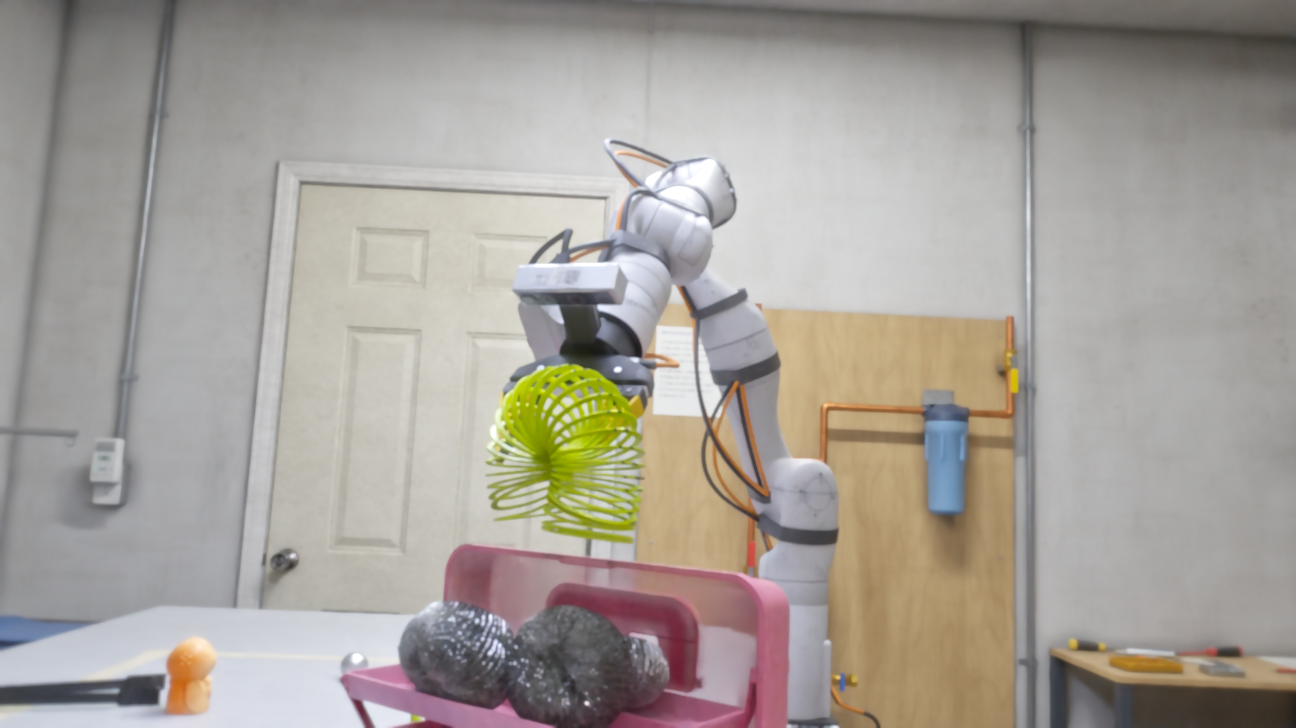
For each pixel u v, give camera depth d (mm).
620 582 2674
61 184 2768
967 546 2696
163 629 1810
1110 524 2733
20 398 2690
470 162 2811
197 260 2752
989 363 2762
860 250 2811
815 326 2761
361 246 2777
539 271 748
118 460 2604
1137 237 2840
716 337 1209
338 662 1576
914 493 2710
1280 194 2870
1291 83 2914
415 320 2749
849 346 2757
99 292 2733
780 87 2867
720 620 714
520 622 840
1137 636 2696
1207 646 2698
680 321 2752
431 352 2738
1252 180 2872
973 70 2891
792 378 2741
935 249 2818
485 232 2786
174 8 2843
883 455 2721
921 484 2714
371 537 2670
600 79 2854
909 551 2689
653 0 2873
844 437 2724
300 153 2800
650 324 811
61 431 2438
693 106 2851
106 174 2776
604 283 720
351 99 2824
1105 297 2815
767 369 1212
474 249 2783
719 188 1137
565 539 2684
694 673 710
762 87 2865
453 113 2828
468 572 843
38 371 2700
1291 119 2900
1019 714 2660
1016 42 2906
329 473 2688
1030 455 2729
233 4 2850
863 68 2881
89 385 2699
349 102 2823
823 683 1201
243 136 2801
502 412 667
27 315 2713
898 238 2819
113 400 2696
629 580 2675
